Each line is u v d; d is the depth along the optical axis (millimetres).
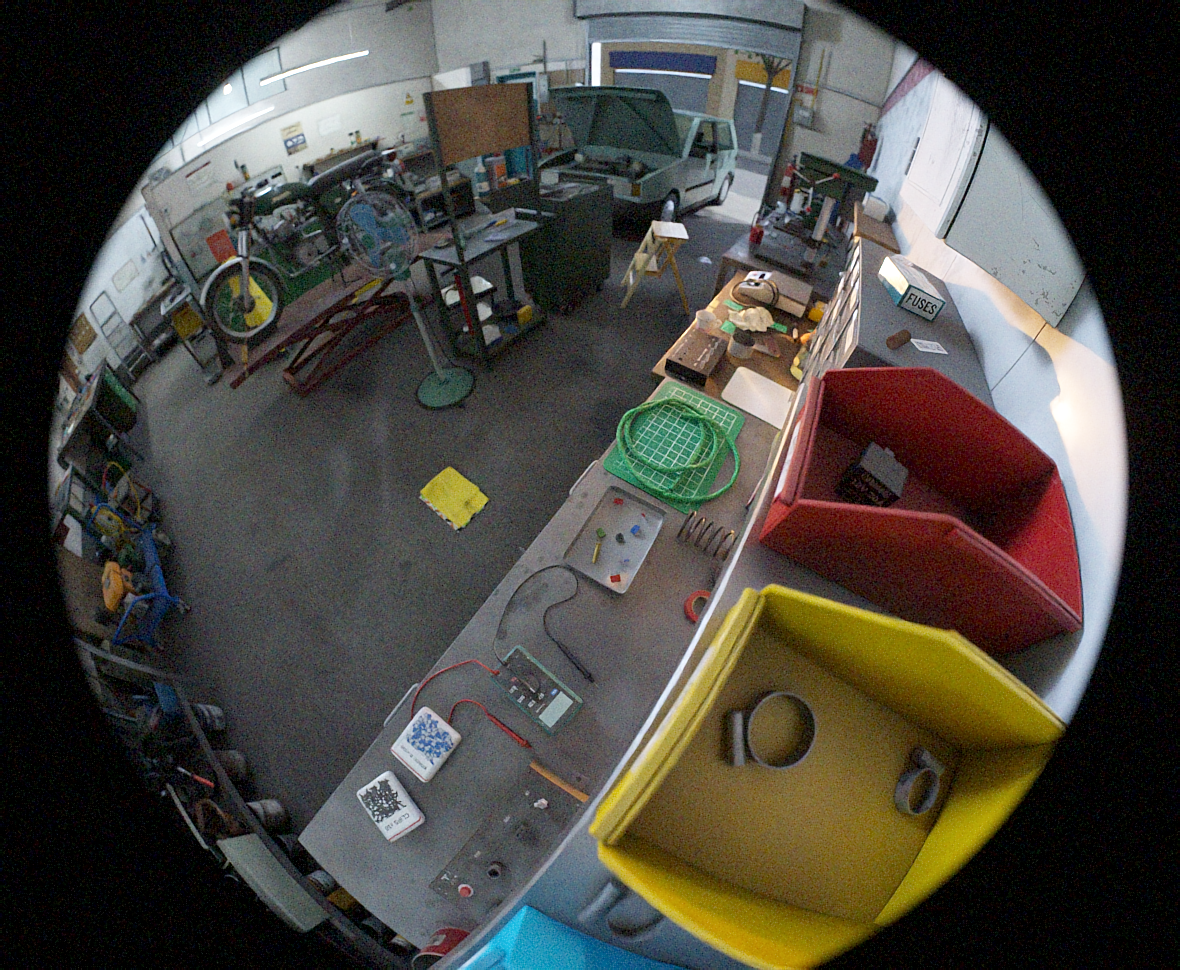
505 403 2130
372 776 441
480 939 68
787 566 158
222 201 1808
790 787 101
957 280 300
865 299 259
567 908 80
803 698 121
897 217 703
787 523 142
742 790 103
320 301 2088
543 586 646
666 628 603
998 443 127
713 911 54
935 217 153
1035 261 102
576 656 578
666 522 718
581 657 577
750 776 106
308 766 1020
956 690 74
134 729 680
